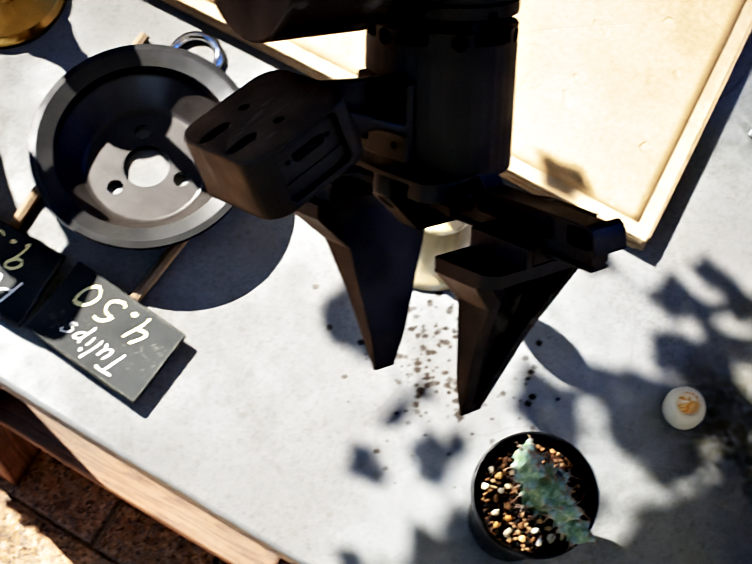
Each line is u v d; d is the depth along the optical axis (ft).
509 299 1.816
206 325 2.975
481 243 1.718
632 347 3.045
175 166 3.065
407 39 1.693
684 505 2.939
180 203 3.036
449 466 2.922
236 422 2.912
